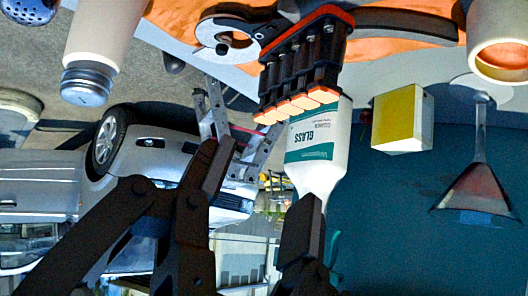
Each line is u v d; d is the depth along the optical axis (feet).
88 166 8.618
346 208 1.549
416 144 1.052
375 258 1.493
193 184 0.351
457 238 1.273
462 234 1.259
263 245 49.601
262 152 6.805
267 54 0.744
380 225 1.463
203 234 0.322
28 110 6.069
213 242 41.208
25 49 3.855
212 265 0.300
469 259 1.253
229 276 43.608
